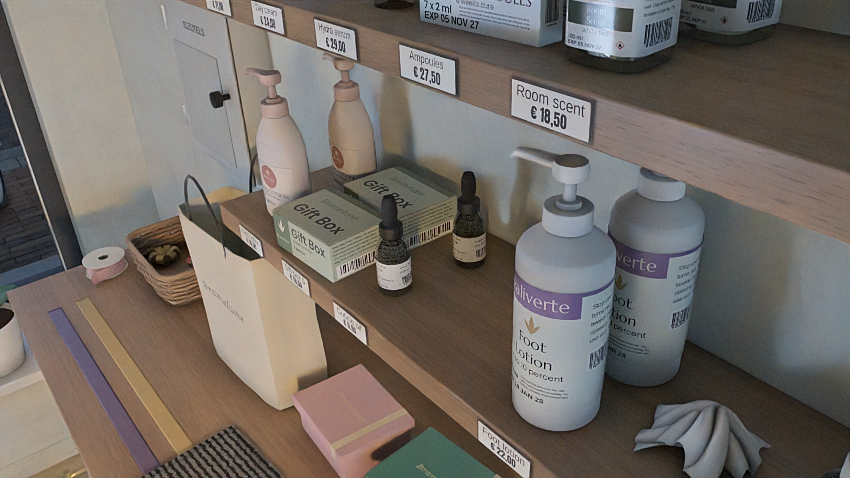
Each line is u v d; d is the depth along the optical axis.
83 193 1.882
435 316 0.662
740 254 0.547
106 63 1.795
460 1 0.459
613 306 0.545
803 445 0.505
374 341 0.656
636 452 0.508
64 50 1.721
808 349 0.527
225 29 1.023
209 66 1.119
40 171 1.867
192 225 0.974
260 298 0.907
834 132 0.294
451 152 0.802
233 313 0.985
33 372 1.725
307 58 0.996
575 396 0.509
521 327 0.500
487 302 0.678
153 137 1.798
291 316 0.961
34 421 2.034
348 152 0.829
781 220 0.509
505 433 0.530
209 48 1.096
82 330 1.202
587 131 0.357
